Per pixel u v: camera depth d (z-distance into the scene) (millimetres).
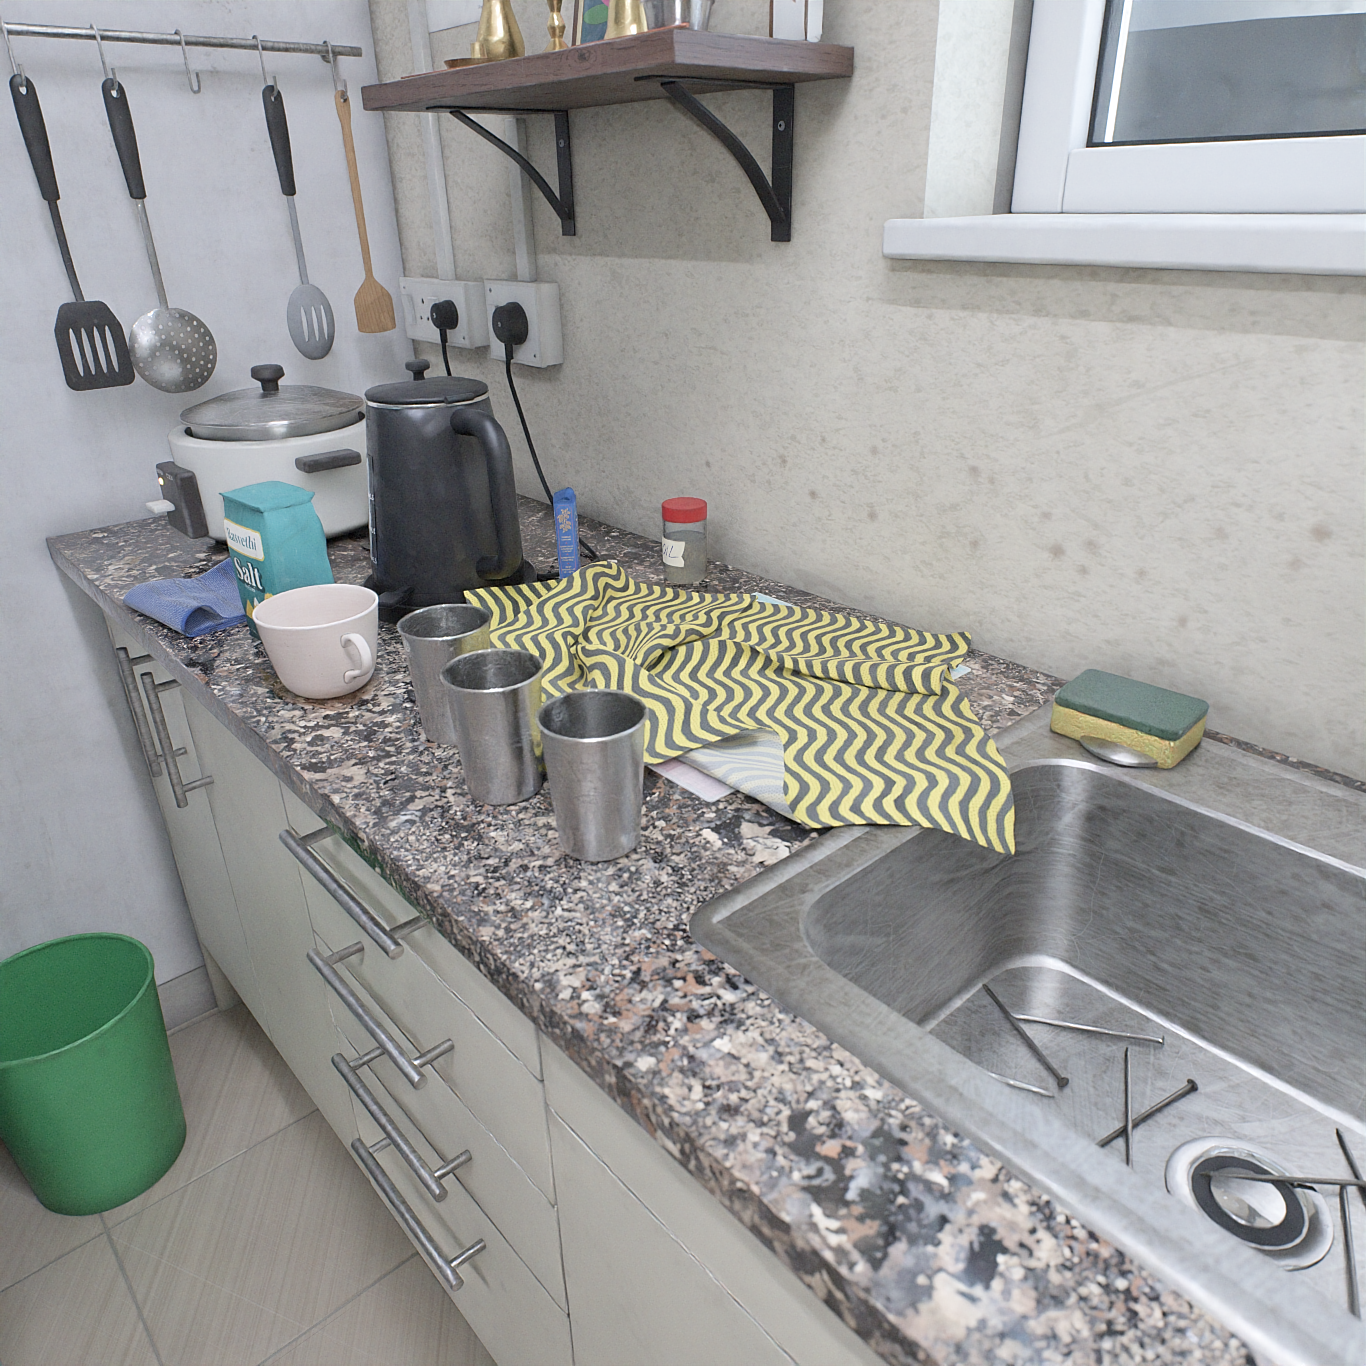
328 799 726
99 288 1262
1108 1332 379
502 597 1018
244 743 857
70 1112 1255
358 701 865
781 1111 472
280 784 969
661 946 577
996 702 838
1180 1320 382
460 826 691
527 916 603
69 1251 1303
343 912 934
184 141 1272
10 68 1140
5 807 1379
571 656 902
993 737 777
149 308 1305
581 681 880
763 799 690
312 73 1343
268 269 1384
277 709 855
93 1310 1231
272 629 820
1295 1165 634
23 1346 1194
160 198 1274
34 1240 1316
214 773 1164
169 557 1226
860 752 767
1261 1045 696
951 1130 461
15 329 1218
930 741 779
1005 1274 399
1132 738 741
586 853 647
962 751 758
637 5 825
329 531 1222
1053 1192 429
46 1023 1414
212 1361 1174
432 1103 906
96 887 1495
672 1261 619
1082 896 774
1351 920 633
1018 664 903
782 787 682
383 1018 942
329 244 1426
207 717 1105
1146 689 776
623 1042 513
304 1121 1476
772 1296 536
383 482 976
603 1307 735
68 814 1436
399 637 989
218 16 1254
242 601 972
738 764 724
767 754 762
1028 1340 377
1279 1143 649
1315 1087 675
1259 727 763
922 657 915
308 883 997
